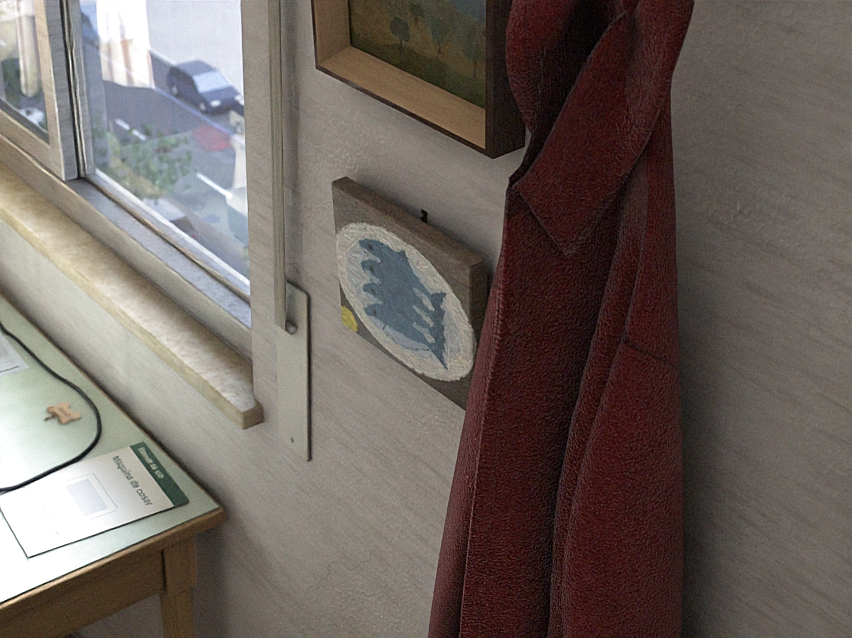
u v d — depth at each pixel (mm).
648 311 849
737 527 987
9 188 2020
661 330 860
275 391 1513
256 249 1446
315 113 1270
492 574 979
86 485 1706
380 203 1189
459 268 1109
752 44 843
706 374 964
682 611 1065
